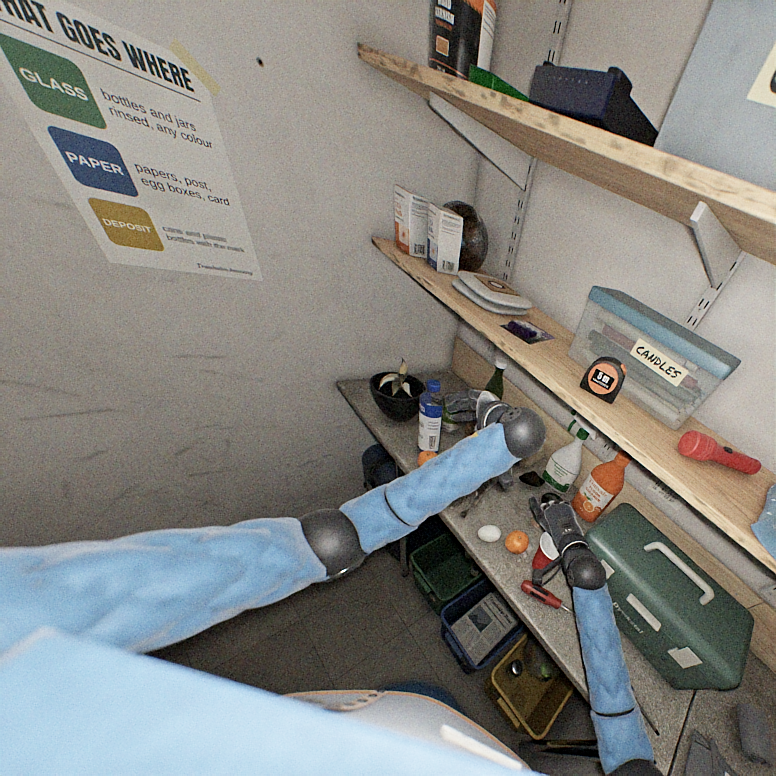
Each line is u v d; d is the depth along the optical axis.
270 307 0.671
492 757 0.198
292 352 0.760
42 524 0.654
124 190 0.458
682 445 0.470
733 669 0.495
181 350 0.620
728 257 0.454
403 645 1.223
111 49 0.387
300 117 0.525
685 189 0.297
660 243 0.560
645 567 0.583
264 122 0.503
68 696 0.093
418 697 0.364
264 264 0.618
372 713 0.221
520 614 0.613
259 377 0.748
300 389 0.835
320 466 1.059
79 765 0.084
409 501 0.357
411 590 1.380
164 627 0.185
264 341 0.705
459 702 1.159
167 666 0.105
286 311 0.696
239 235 0.567
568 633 0.606
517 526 0.750
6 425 0.531
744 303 0.511
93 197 0.445
